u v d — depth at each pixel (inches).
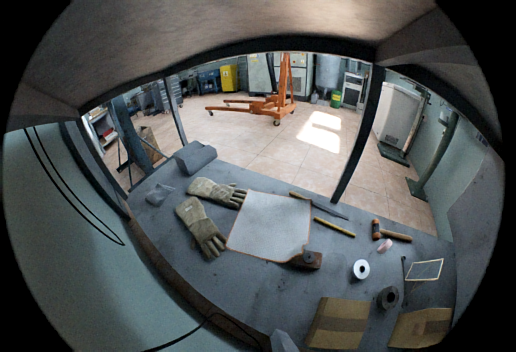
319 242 18.36
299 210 23.01
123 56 5.78
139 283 10.89
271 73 61.67
